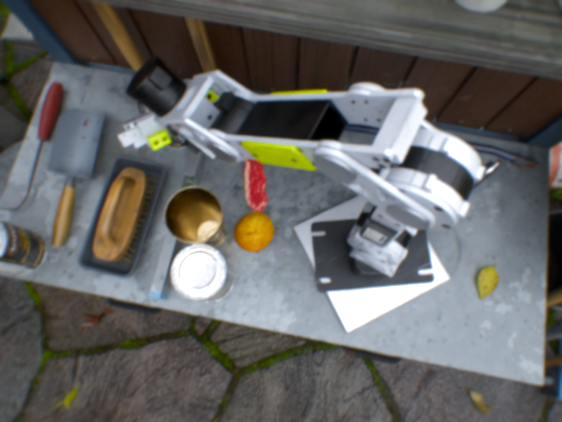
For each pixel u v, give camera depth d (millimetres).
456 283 750
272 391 1443
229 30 678
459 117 796
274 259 762
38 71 1777
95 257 761
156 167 784
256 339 1489
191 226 736
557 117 730
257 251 766
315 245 740
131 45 706
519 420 1419
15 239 678
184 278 641
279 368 1463
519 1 384
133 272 725
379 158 319
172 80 508
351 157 343
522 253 764
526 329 729
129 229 730
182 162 812
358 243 566
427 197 342
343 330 729
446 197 344
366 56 673
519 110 735
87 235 742
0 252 651
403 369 1462
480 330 728
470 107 756
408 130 320
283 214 784
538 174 804
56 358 1473
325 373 1458
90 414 1427
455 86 704
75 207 788
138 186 751
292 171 806
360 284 722
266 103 456
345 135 826
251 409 1429
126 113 840
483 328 729
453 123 821
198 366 1465
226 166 809
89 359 1473
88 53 836
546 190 795
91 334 1496
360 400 1435
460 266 758
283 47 693
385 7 382
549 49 370
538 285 749
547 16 379
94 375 1460
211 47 733
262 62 747
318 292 746
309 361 1469
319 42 663
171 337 1490
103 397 1441
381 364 1466
